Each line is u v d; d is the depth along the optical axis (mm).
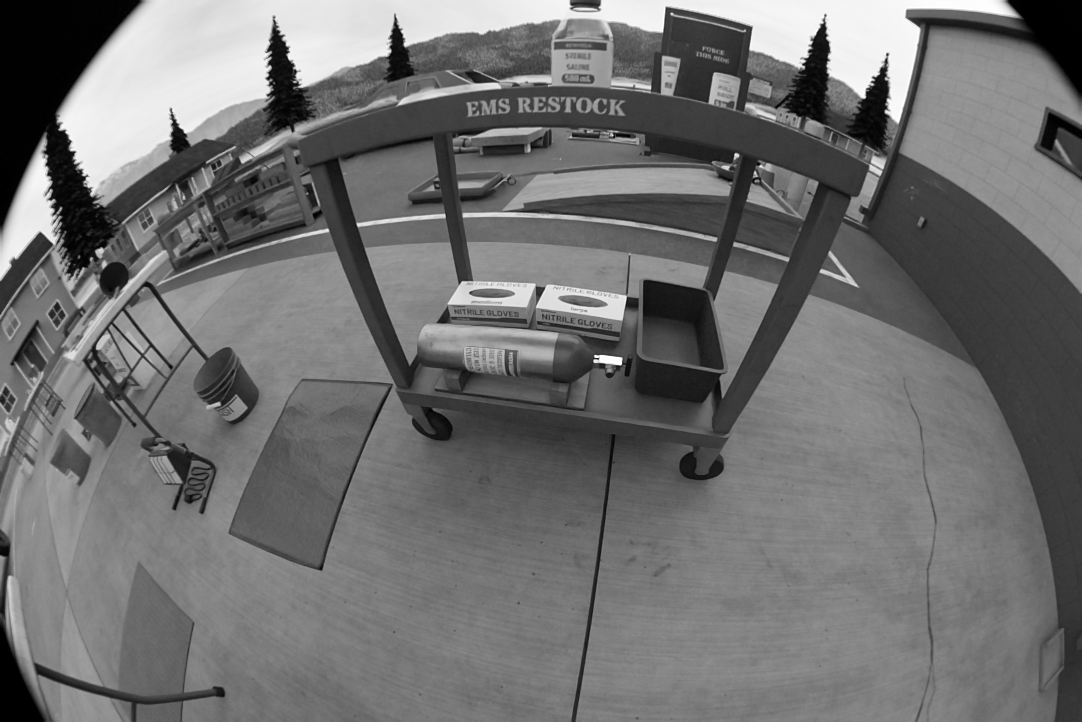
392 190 2592
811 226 353
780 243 1858
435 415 908
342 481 899
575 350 732
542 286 1051
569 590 771
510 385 837
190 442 929
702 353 907
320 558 759
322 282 1580
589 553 826
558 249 1690
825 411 1117
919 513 858
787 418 1089
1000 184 748
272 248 2069
